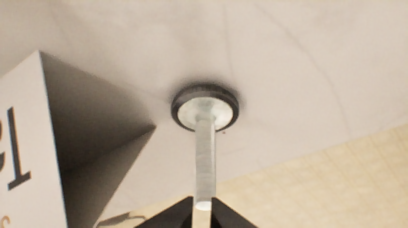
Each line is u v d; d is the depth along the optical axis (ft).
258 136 0.670
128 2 0.488
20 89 0.553
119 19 0.506
